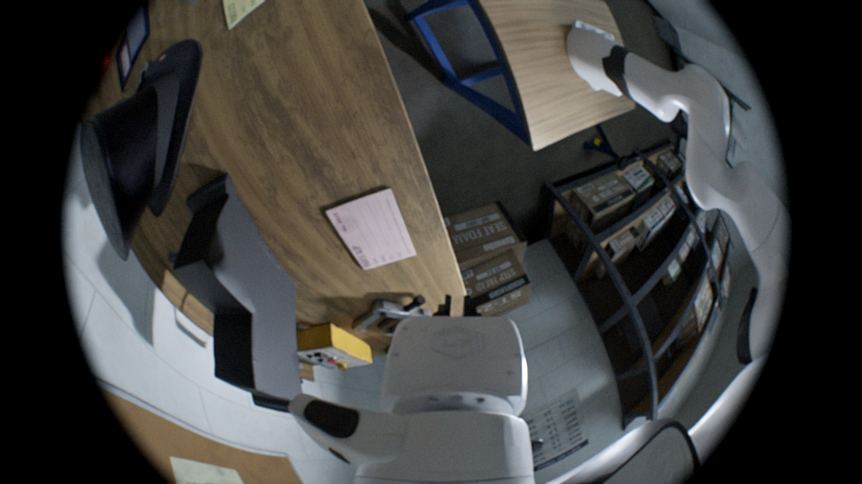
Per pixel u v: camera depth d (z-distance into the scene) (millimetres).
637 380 655
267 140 190
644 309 806
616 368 837
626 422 423
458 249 1230
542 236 1687
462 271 1219
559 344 1155
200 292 153
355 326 476
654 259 1154
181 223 196
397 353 151
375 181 265
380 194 276
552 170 1343
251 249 235
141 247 114
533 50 278
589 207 1171
